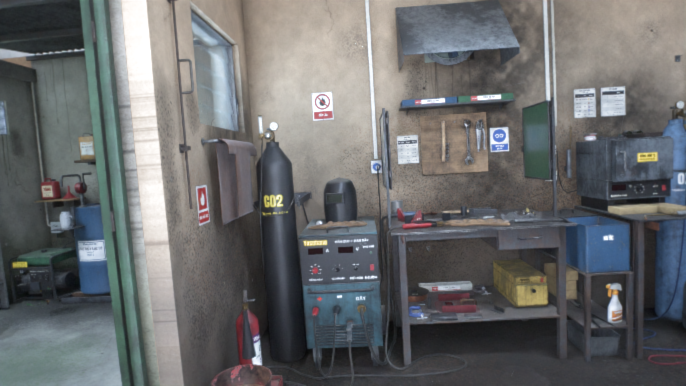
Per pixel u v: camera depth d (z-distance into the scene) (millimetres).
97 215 3976
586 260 2285
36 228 4464
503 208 3001
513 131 2951
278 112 3023
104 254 4014
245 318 2044
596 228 2263
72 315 3646
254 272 2882
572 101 2912
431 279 3071
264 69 3002
